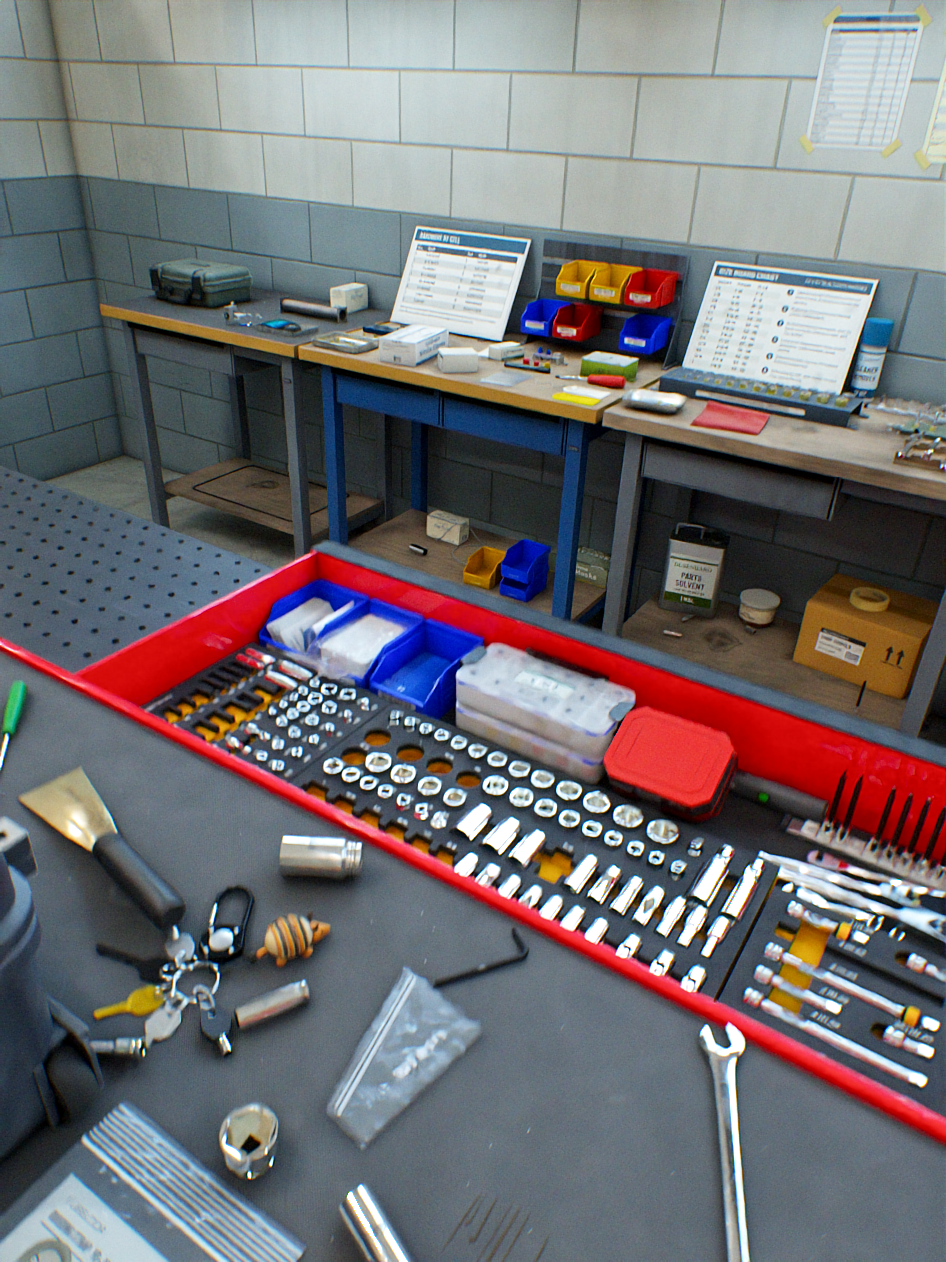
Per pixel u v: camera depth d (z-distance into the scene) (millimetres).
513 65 2659
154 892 685
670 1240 520
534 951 690
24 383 3925
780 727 1081
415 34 2784
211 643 1269
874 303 2396
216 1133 564
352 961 678
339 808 1059
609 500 3074
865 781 1049
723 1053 615
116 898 723
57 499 1916
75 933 692
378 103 2946
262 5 3033
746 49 2321
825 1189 547
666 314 2661
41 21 3542
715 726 1131
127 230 3816
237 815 809
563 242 2744
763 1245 519
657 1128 575
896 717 2364
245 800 826
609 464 3018
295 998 633
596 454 3030
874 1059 781
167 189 3599
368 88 2944
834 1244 521
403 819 1022
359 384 2754
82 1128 565
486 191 2864
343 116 3035
